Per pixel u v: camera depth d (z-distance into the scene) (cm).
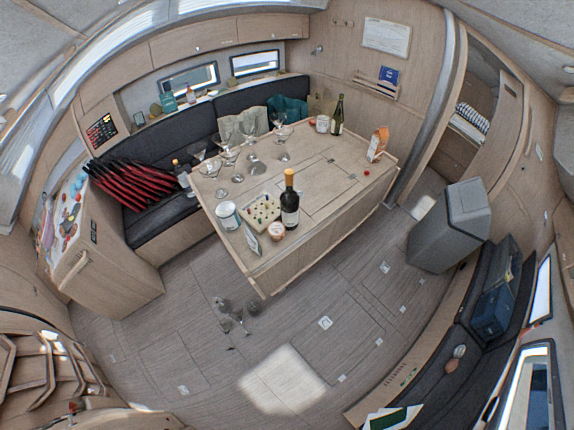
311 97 175.9
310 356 102.2
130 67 74.4
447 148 184.2
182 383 82.0
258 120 140.8
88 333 76.8
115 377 56.6
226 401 78.4
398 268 138.3
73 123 66.9
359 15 93.9
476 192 83.0
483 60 74.1
